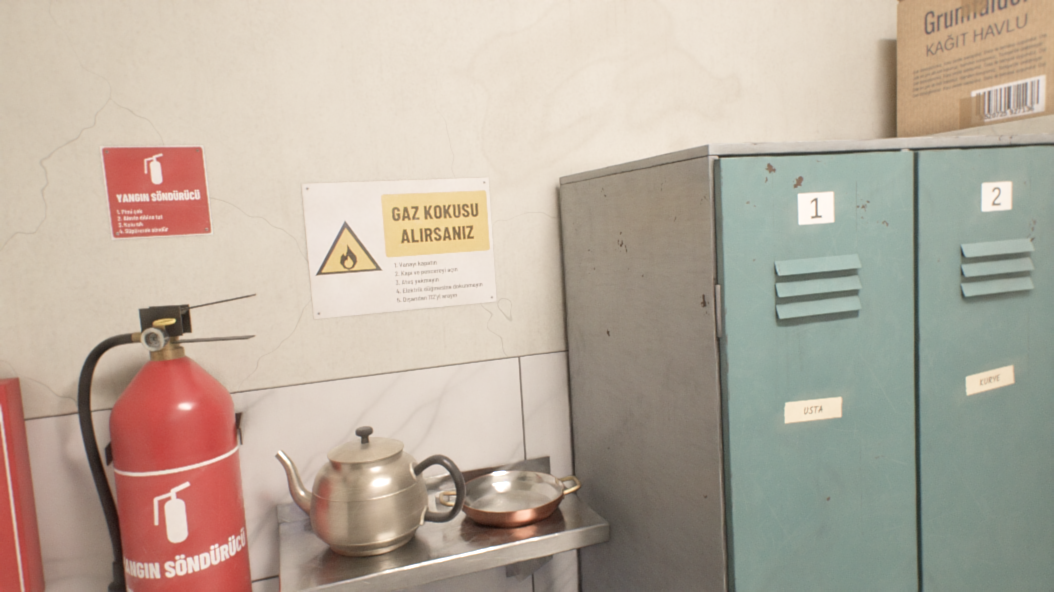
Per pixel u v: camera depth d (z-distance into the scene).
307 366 1.108
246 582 0.989
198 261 1.045
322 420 1.122
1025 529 0.987
